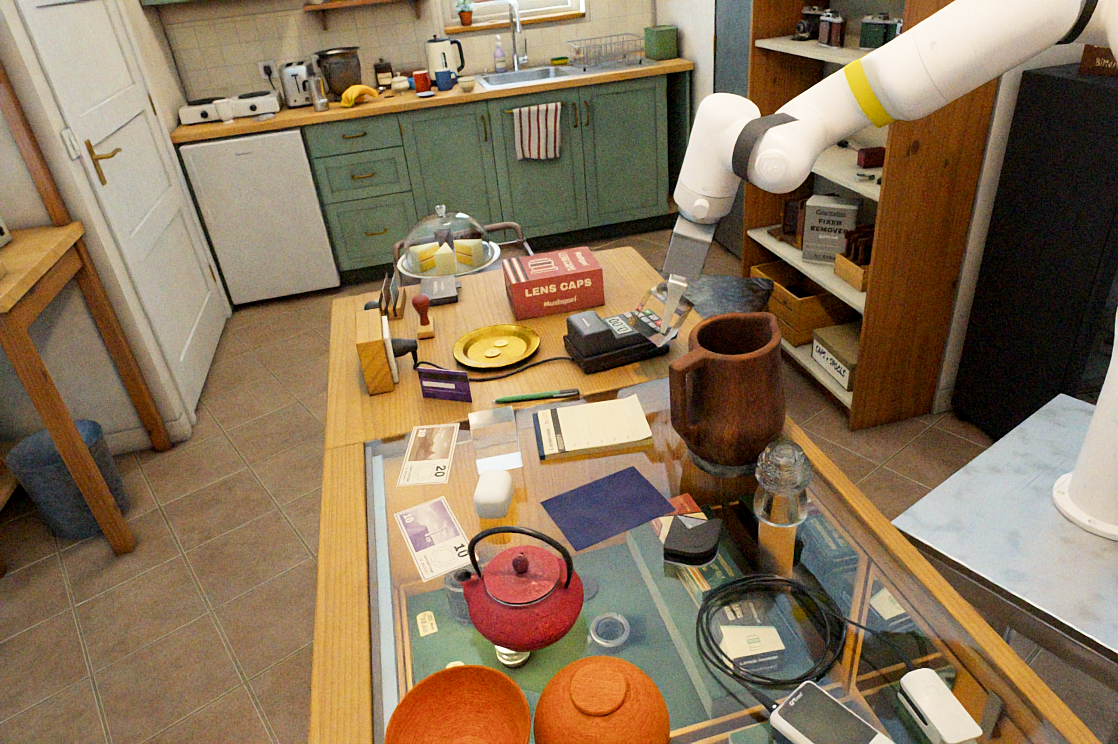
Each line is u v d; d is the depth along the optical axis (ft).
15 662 6.407
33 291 6.691
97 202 8.019
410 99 11.883
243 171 11.535
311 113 11.614
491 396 3.718
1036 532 2.907
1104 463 2.793
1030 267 6.729
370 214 12.503
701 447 2.954
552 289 4.376
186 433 9.181
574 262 4.490
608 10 13.624
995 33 2.213
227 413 9.708
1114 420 2.716
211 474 8.555
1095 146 5.875
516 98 12.155
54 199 7.469
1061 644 2.593
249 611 6.670
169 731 5.680
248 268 12.267
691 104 13.092
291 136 11.463
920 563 2.526
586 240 13.883
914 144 6.596
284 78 11.873
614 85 12.442
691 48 12.627
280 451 8.832
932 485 7.273
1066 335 6.497
